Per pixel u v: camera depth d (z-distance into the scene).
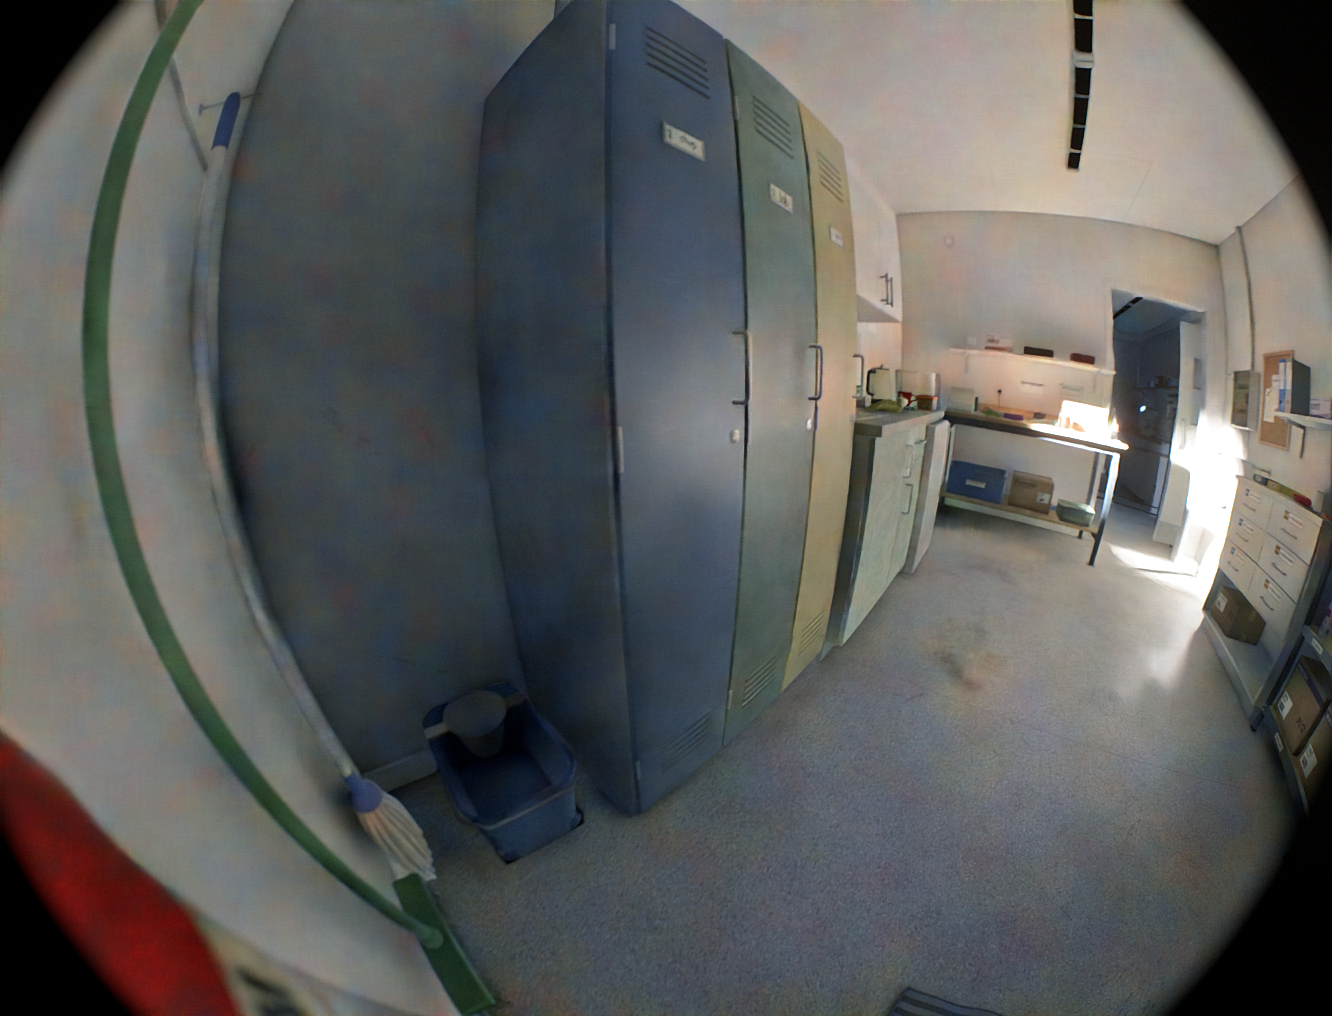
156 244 0.164
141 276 0.152
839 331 0.942
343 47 0.345
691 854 0.736
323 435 0.650
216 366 0.444
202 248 0.218
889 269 1.792
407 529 0.818
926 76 0.945
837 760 0.963
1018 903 0.359
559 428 0.626
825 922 0.512
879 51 0.891
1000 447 2.651
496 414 0.813
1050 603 1.476
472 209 0.734
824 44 0.950
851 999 0.316
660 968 0.457
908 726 1.028
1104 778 0.526
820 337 0.870
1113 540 2.014
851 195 1.354
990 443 2.716
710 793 0.913
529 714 0.933
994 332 2.448
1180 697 0.558
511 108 0.554
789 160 0.672
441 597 0.902
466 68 0.567
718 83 0.491
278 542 0.612
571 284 0.525
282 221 0.461
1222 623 0.587
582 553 0.657
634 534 0.586
